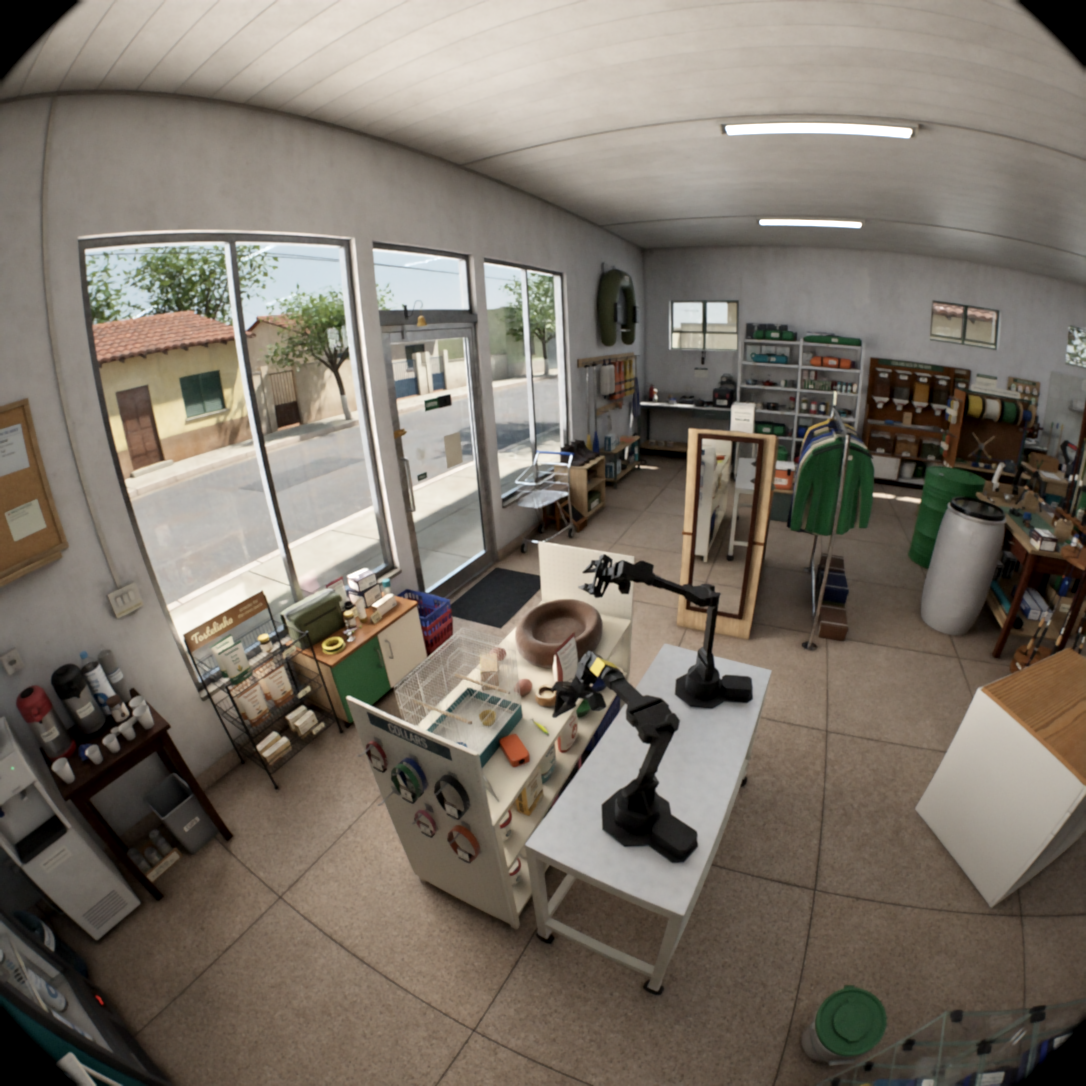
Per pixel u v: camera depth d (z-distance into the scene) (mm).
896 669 2776
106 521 1637
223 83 1396
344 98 1861
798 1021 1117
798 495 2951
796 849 1782
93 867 1275
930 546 3905
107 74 935
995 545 2657
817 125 2105
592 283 5607
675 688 1819
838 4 1013
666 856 1175
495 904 1513
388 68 1653
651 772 1179
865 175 2890
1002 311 5000
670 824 1225
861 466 2854
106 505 1629
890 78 1450
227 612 2214
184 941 1355
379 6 1162
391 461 3191
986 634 2953
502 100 2142
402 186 2749
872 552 4365
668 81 1918
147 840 1778
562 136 2712
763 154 2839
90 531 1576
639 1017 1235
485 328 3874
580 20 1394
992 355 5315
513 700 1785
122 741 1478
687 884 1097
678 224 5350
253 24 1054
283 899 1634
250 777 2250
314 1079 969
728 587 3171
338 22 1208
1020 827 1216
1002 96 1179
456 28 1403
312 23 1169
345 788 2231
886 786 1988
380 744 1355
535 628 2136
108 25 650
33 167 936
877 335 6075
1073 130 1084
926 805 1754
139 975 1146
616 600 2251
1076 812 1029
